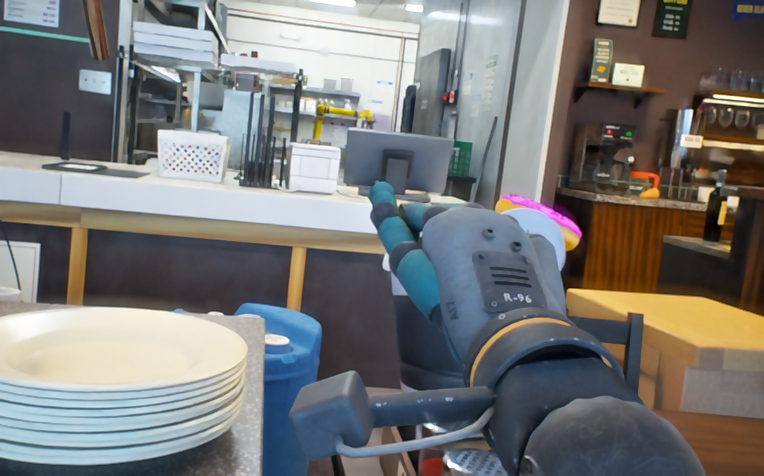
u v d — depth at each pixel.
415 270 0.404
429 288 0.394
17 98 4.175
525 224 0.830
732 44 5.329
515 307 0.368
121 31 4.183
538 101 4.700
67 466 0.518
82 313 0.650
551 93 4.519
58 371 0.548
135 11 12.451
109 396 0.477
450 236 0.402
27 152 4.215
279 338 1.696
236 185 2.317
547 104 4.539
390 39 13.003
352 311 2.242
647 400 1.520
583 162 5.068
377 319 2.255
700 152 5.062
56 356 0.580
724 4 5.287
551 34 4.595
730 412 1.457
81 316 0.645
